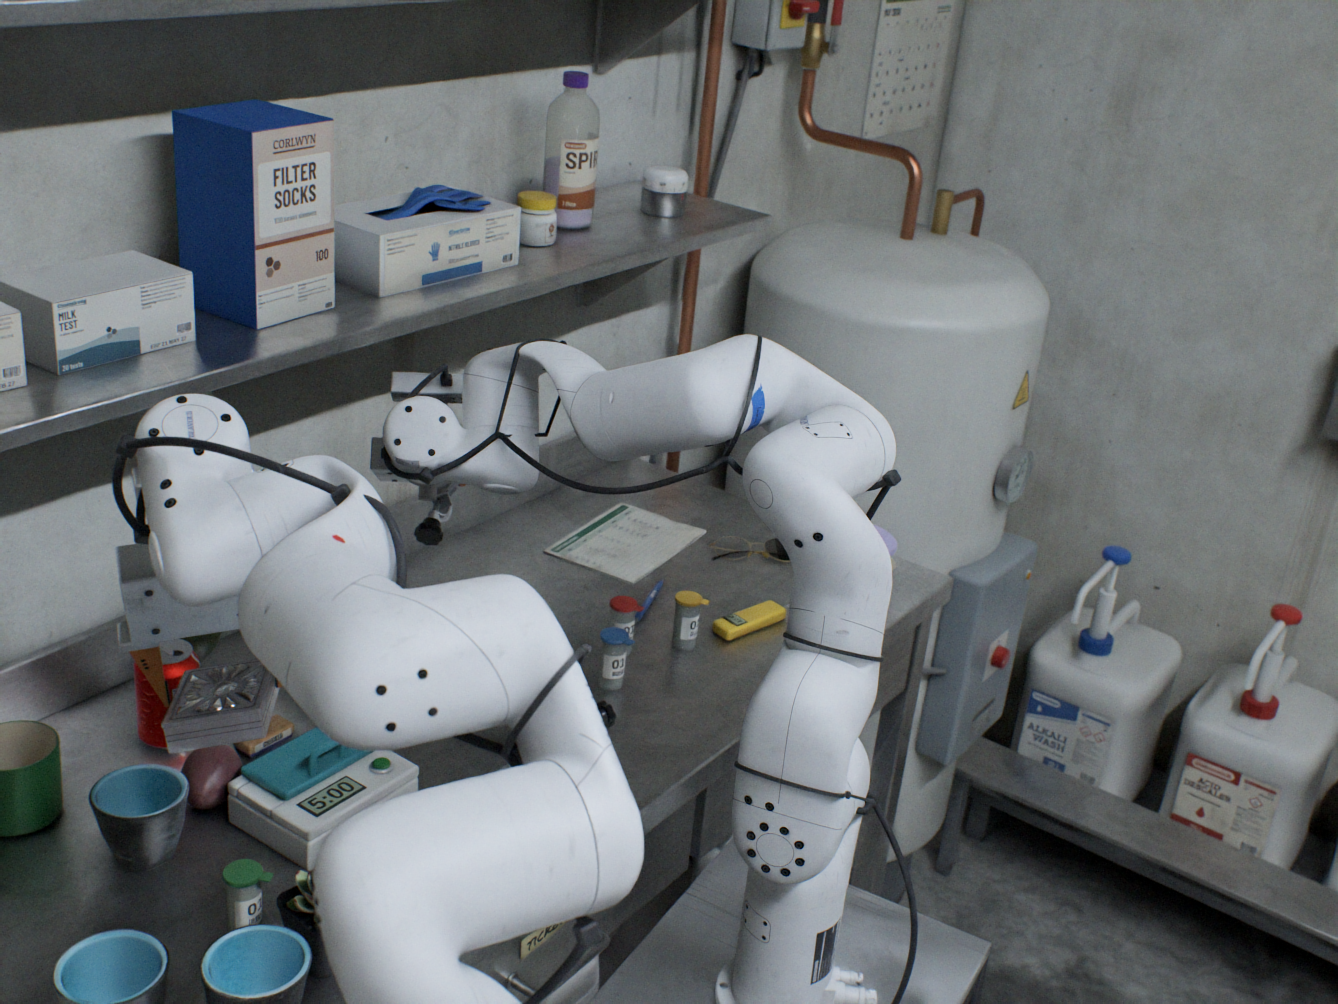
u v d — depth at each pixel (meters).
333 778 1.550
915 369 2.315
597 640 1.945
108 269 1.444
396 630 0.798
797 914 1.412
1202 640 3.088
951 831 2.971
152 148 1.576
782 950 1.432
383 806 0.765
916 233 2.533
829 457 1.266
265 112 1.530
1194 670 3.117
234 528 1.000
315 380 1.871
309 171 1.528
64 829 1.518
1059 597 3.247
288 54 1.679
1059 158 2.962
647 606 2.026
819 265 2.365
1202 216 2.837
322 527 0.926
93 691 1.726
